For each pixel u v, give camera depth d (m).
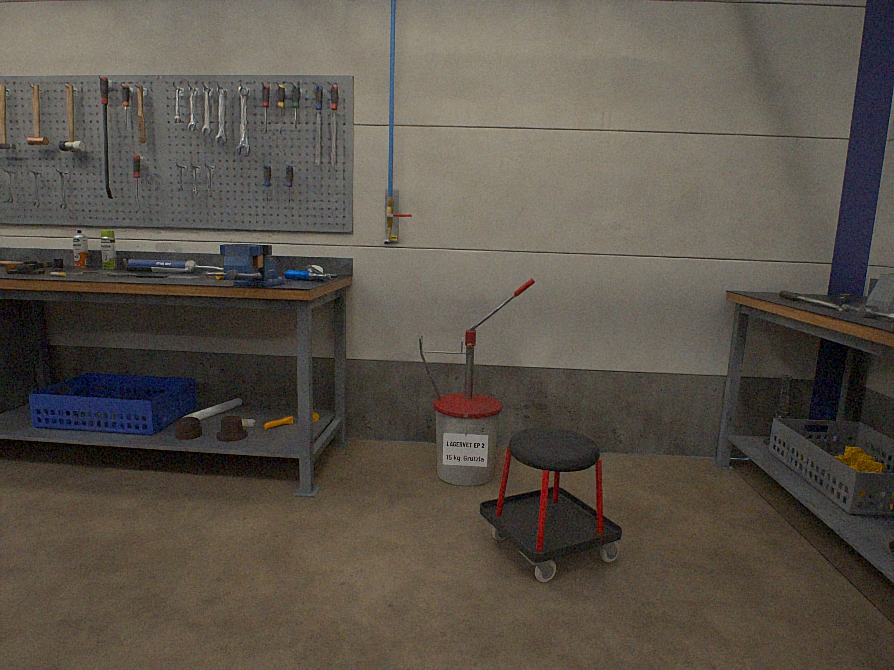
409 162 2.781
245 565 1.882
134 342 3.046
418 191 2.803
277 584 1.788
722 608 1.732
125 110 2.758
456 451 2.500
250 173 2.825
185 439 2.501
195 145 2.818
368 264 2.885
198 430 2.537
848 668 1.485
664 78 2.633
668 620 1.673
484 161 2.756
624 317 2.848
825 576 1.909
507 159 2.747
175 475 2.540
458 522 2.218
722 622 1.667
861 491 2.080
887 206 2.609
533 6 2.615
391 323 2.933
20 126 2.858
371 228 2.851
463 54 2.674
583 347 2.889
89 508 2.212
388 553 1.987
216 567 1.864
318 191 2.819
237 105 2.769
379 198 2.822
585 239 2.791
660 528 2.213
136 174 2.806
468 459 2.503
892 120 2.588
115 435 2.520
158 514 2.191
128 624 1.575
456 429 2.488
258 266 2.158
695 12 2.573
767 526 2.246
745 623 1.664
